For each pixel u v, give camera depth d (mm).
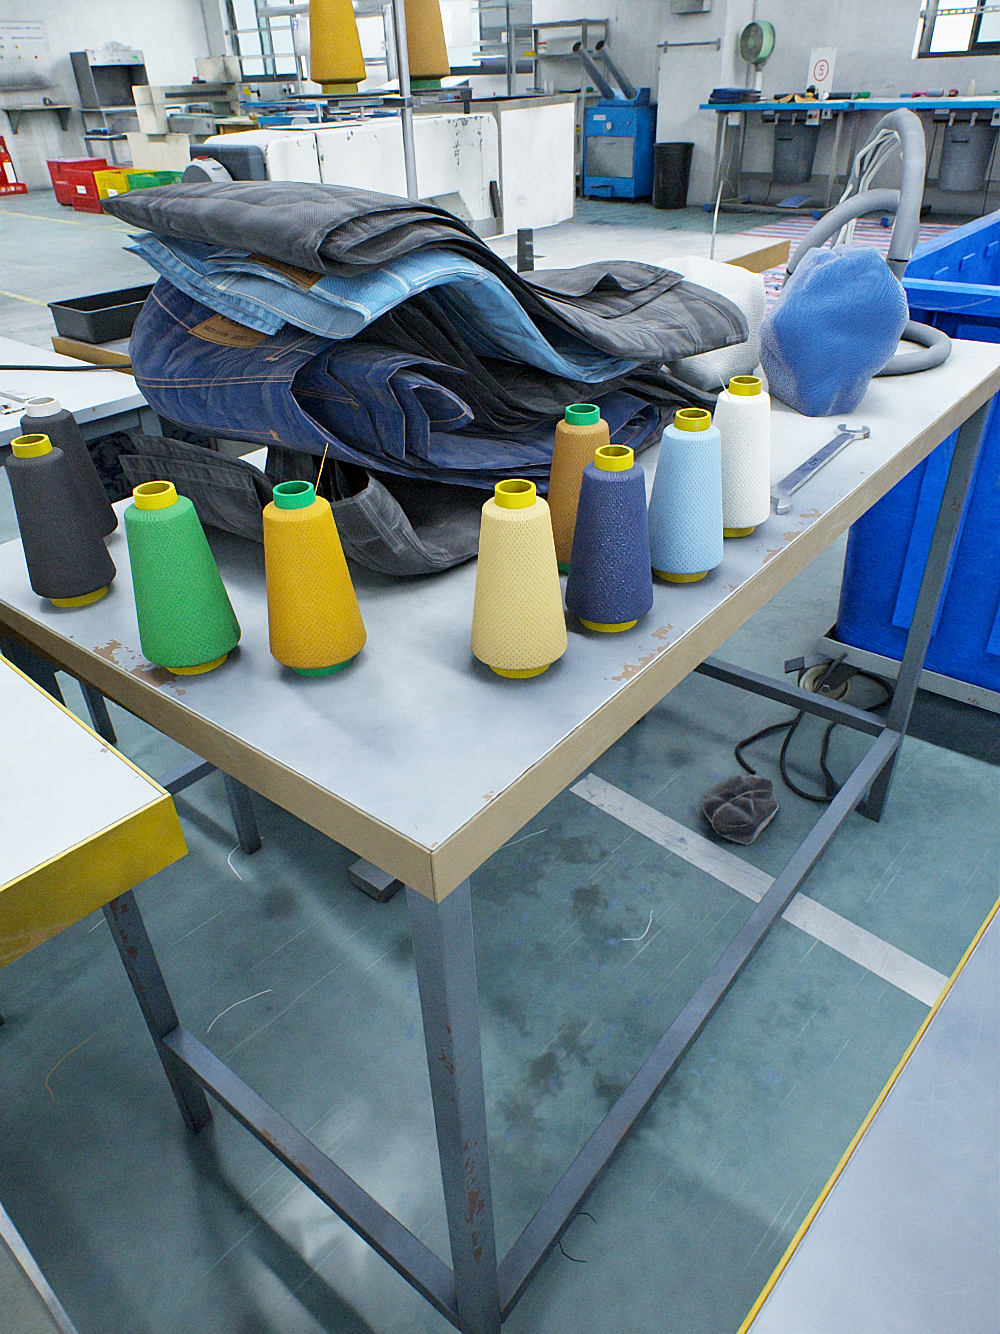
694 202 7936
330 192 557
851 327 861
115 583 656
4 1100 1131
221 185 570
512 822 469
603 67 8408
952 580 1462
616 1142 874
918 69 6763
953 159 6295
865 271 847
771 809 1478
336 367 600
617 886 1390
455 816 438
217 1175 1044
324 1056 1166
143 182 8100
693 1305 920
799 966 1257
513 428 716
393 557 608
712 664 1560
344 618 527
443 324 626
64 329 1251
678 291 857
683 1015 987
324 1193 845
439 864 426
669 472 590
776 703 1772
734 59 7391
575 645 565
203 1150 1069
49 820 431
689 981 1242
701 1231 977
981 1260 271
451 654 561
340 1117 1097
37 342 4483
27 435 591
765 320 912
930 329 1098
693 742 1678
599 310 783
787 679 1839
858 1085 1110
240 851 1480
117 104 11331
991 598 1437
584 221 7366
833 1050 1150
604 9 8177
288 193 547
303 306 572
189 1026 1210
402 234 551
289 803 490
